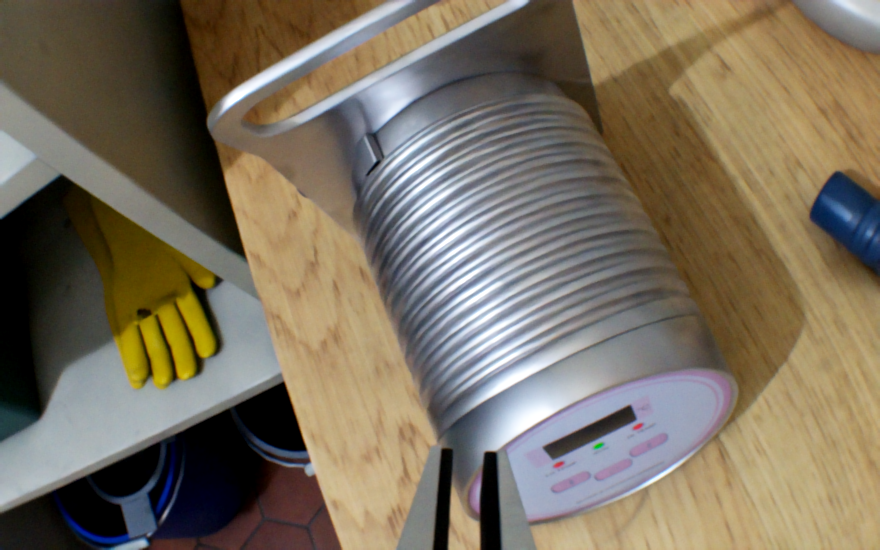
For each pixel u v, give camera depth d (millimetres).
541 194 228
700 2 349
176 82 484
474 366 215
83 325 707
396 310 247
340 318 345
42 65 309
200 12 465
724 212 305
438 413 232
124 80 399
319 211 372
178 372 631
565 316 207
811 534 241
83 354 693
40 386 697
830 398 260
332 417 327
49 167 326
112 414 654
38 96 294
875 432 247
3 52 277
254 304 649
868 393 254
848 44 313
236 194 394
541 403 200
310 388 336
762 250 294
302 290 357
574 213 223
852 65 309
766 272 289
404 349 257
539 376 203
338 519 307
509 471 111
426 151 241
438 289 228
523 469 224
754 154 310
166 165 404
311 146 254
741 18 338
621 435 227
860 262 276
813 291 279
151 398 646
